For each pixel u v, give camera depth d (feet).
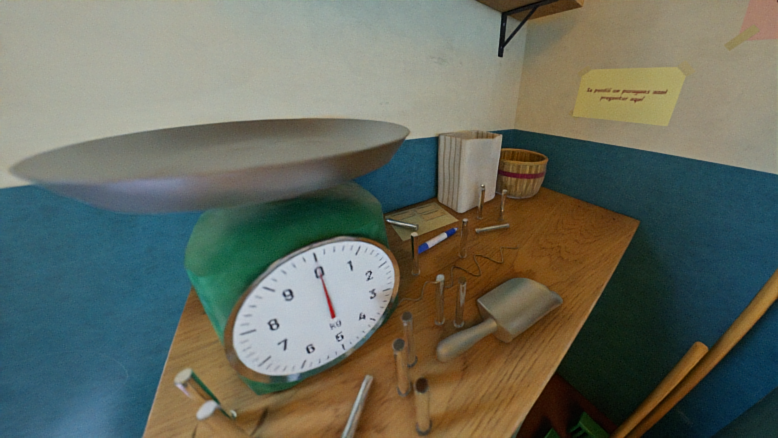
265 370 0.599
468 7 1.799
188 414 0.599
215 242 0.583
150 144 0.673
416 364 0.805
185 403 0.623
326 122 1.162
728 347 1.235
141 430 1.150
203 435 0.560
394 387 0.731
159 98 0.894
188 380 0.488
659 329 1.939
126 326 1.007
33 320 0.782
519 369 0.798
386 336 0.902
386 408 0.674
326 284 0.679
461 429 0.631
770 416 1.269
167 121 0.932
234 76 1.041
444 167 1.936
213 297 0.524
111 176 0.503
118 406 1.050
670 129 1.635
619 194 2.010
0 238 0.683
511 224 1.790
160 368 1.151
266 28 1.061
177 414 0.594
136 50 0.806
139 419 1.132
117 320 0.978
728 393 1.585
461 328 0.950
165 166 0.626
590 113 2.062
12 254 0.710
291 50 1.157
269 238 0.614
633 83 1.752
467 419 0.655
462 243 1.337
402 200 1.985
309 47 1.206
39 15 0.623
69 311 0.853
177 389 0.654
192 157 0.727
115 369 1.011
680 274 1.748
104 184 0.282
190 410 0.609
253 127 1.001
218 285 0.519
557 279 1.236
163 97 0.901
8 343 0.749
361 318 0.810
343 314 0.750
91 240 0.857
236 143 0.915
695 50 1.429
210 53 0.959
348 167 0.513
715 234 1.534
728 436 1.519
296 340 0.648
